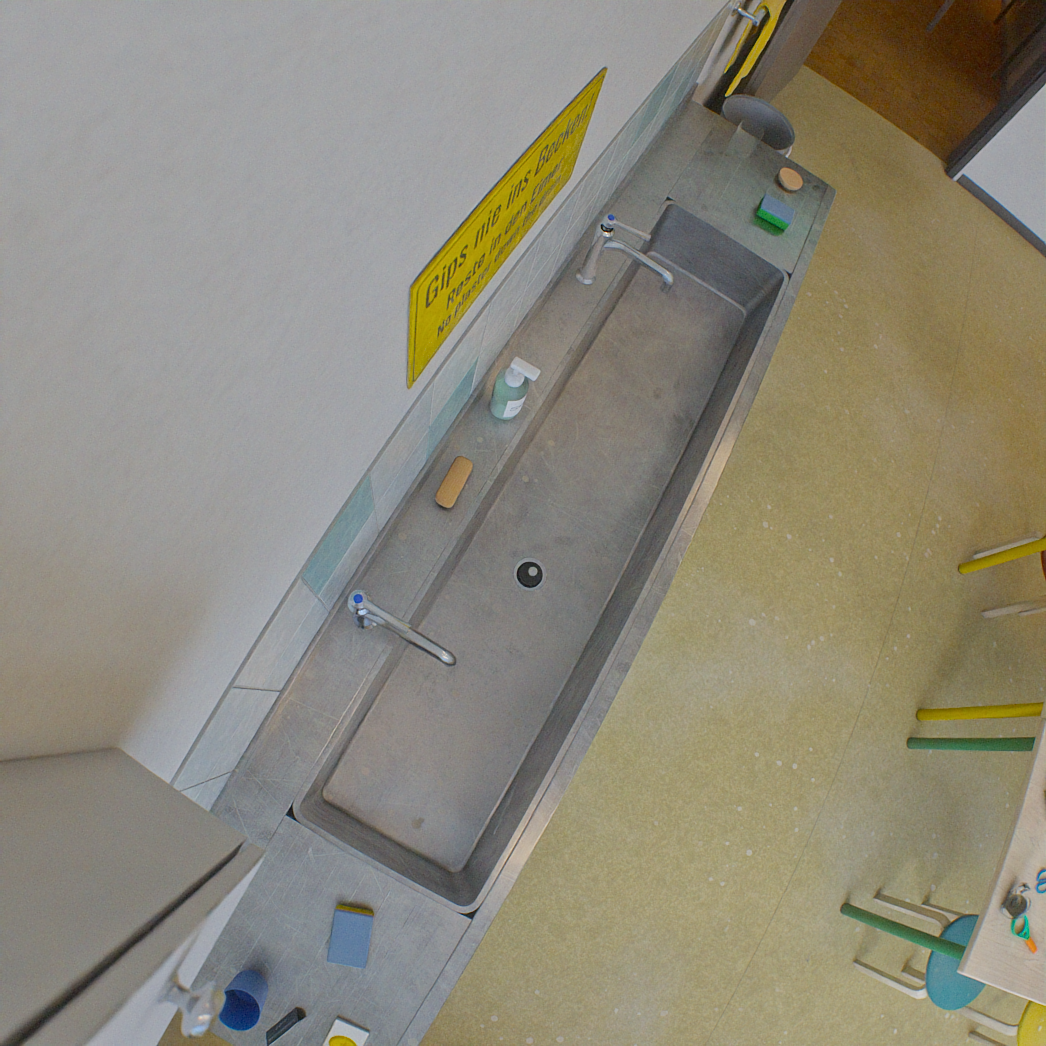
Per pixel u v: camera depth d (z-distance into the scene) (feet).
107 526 1.032
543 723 4.190
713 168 5.020
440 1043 4.958
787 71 8.112
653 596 3.929
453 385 3.190
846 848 6.022
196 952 1.116
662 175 4.878
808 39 7.629
